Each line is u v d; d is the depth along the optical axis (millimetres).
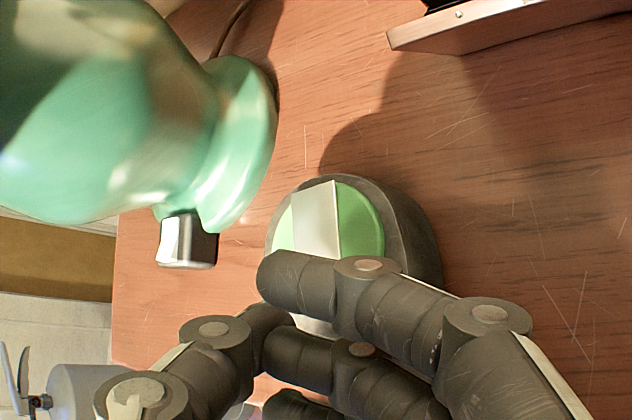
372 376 102
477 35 142
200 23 347
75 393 921
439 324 82
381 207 165
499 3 110
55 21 159
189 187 258
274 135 258
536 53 167
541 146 162
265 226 252
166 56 202
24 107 156
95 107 175
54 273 1535
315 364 112
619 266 134
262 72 272
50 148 171
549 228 155
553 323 147
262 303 136
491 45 177
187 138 228
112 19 179
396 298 92
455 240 180
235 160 253
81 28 167
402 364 106
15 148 162
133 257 345
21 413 849
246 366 116
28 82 154
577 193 149
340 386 109
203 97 236
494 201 172
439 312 84
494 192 172
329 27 248
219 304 267
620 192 138
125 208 229
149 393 86
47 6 157
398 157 205
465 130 185
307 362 113
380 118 215
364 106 222
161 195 243
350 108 228
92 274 1662
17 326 1255
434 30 124
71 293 1580
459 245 179
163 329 302
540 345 149
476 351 70
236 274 261
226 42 314
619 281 133
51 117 165
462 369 69
